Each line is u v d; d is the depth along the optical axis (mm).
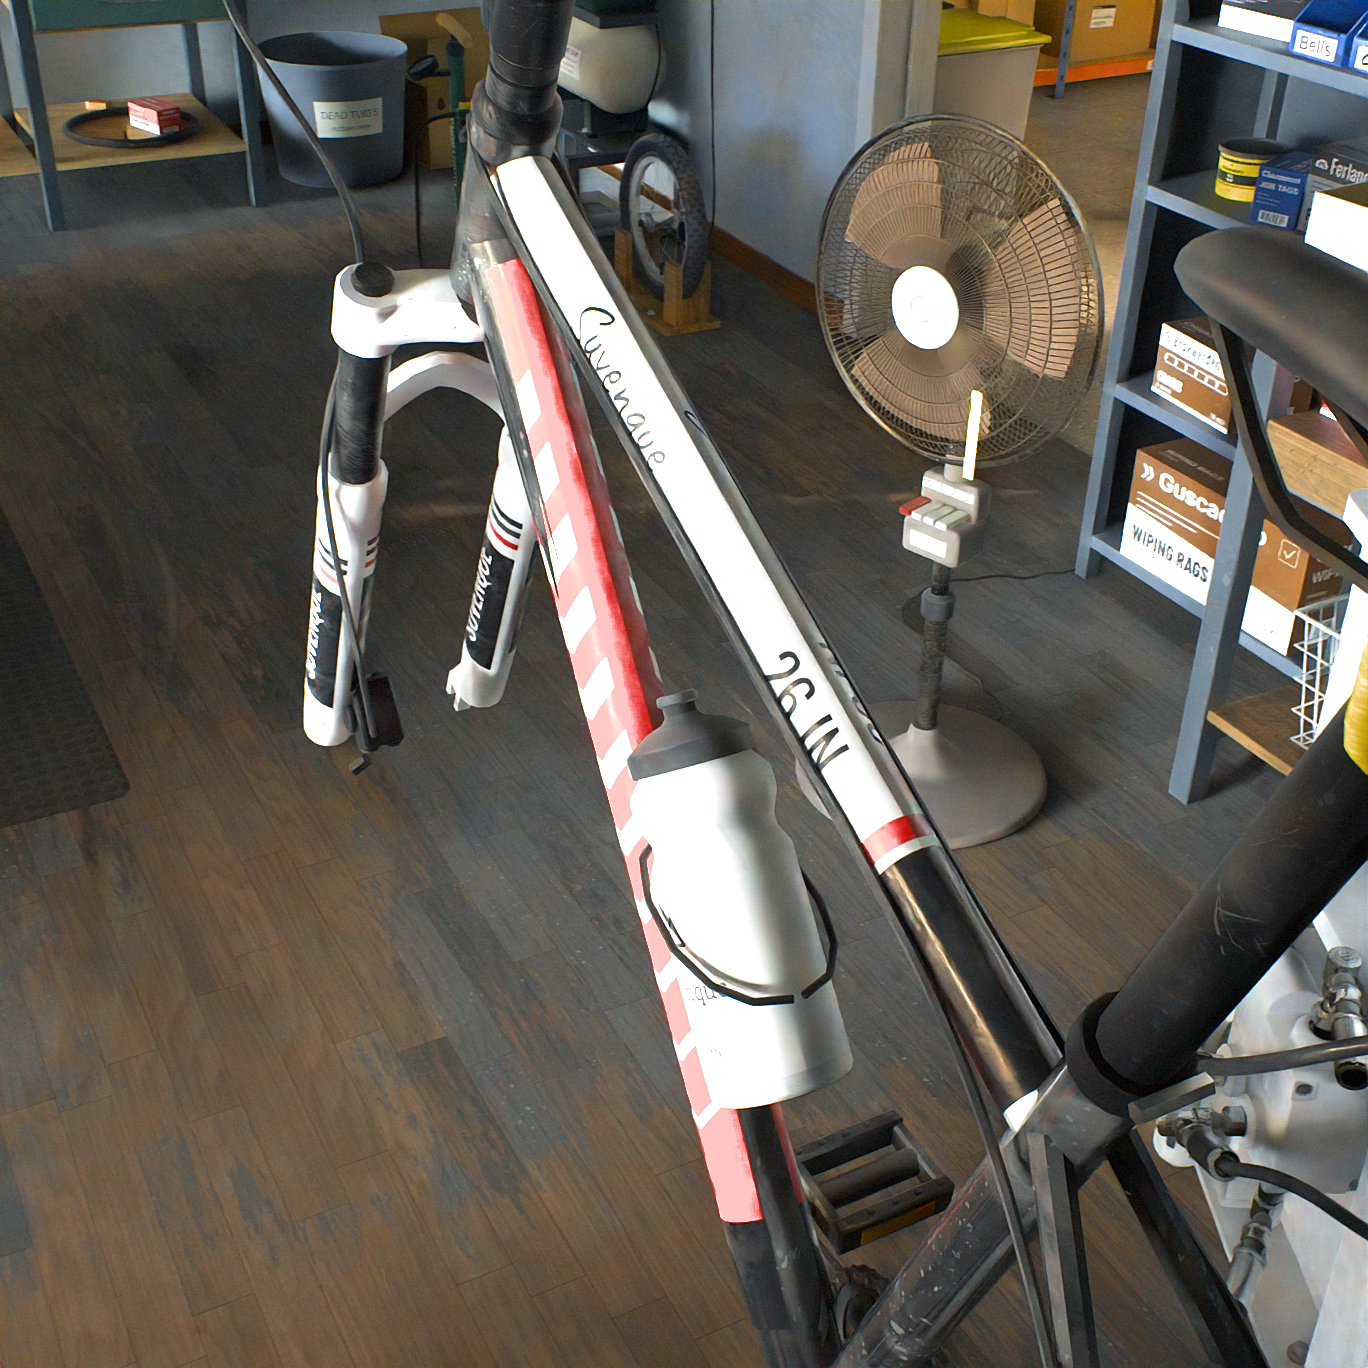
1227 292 473
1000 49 4281
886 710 2835
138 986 2299
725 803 869
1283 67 2599
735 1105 875
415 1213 1991
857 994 2308
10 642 3009
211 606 3137
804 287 4443
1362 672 377
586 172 5220
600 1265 1934
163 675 2940
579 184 5118
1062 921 2442
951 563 2468
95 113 5123
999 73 4322
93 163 4805
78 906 2433
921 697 2637
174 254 4715
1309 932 1797
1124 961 2374
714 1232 1975
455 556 3312
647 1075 2178
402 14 5500
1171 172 2945
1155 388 3044
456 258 975
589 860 2538
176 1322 1865
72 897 2449
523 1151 2070
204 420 3814
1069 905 2471
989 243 2281
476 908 2443
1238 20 2725
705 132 4729
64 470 3592
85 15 4619
